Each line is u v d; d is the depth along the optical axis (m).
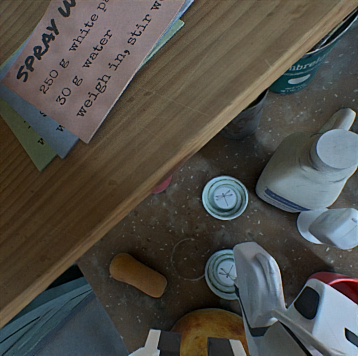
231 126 0.448
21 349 1.064
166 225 0.513
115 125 0.126
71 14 0.147
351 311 0.232
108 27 0.136
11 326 0.677
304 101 0.488
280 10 0.114
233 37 0.118
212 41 0.121
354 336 0.224
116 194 0.117
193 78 0.119
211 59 0.119
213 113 0.112
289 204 0.353
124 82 0.125
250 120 0.425
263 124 0.501
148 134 0.120
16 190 0.136
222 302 0.452
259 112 0.423
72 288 0.874
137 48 0.127
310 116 0.478
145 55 0.125
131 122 0.124
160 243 0.508
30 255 0.124
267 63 0.110
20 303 0.128
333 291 0.235
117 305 0.506
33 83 0.144
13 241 0.129
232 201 0.477
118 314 0.501
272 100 0.507
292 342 0.221
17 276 0.123
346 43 0.491
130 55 0.127
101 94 0.127
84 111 0.128
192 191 0.513
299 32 0.109
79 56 0.138
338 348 0.218
